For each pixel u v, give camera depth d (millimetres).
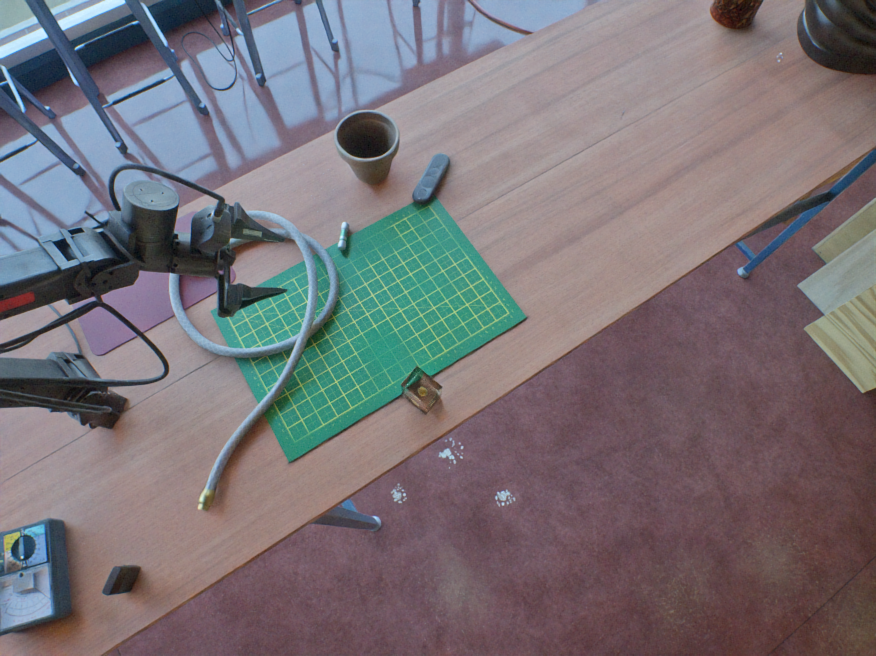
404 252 952
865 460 1869
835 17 1033
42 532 751
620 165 1024
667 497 1827
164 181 2294
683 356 2010
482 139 1046
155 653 1653
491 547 1771
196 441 835
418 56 2553
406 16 2652
